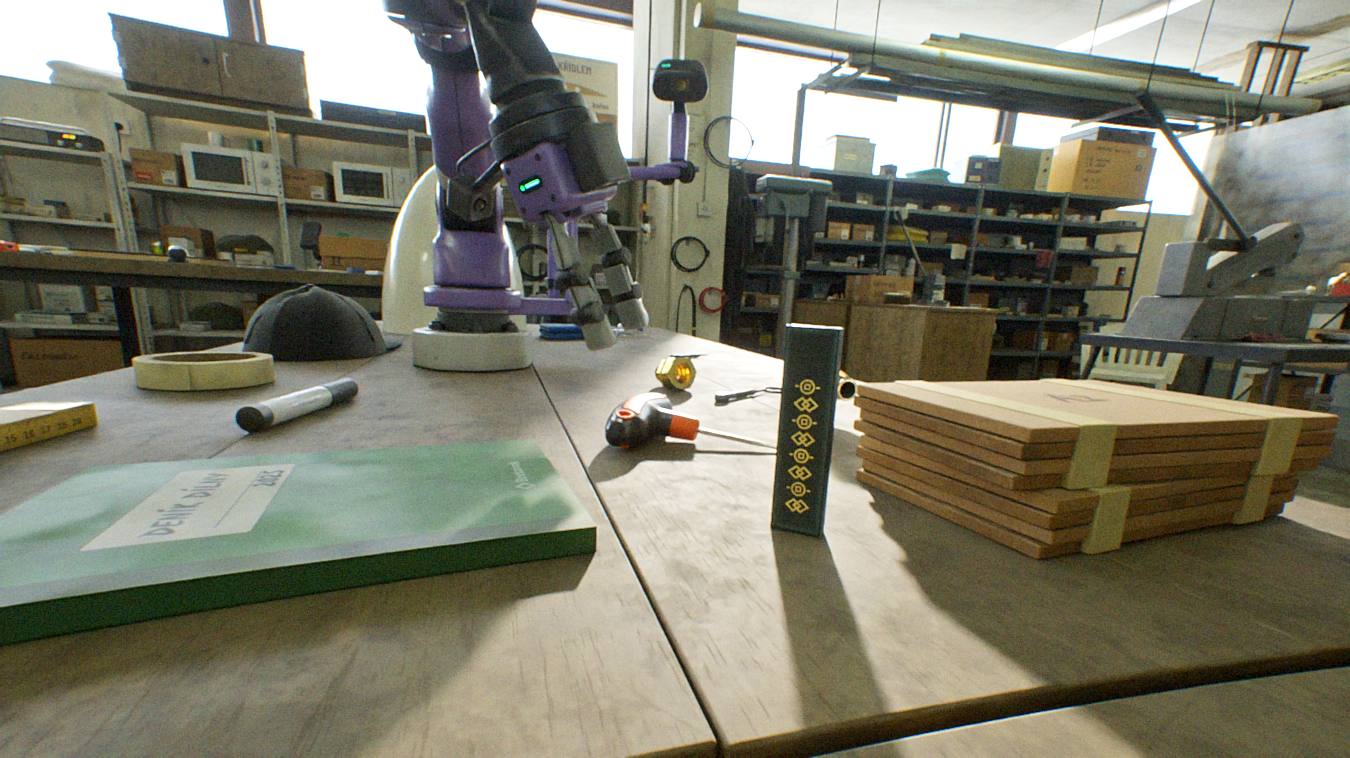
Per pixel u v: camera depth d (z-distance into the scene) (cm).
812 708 16.1
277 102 379.5
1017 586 23.7
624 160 37.5
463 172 66.9
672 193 391.6
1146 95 199.6
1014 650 19.3
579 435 44.2
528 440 37.6
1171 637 20.8
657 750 14.5
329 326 78.1
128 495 26.3
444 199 71.1
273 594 20.4
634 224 480.3
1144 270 677.7
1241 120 445.3
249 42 370.3
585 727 15.1
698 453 40.7
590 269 498.4
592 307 38.3
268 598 20.4
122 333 280.9
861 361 404.1
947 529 29.1
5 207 366.9
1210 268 230.9
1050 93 392.4
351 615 19.7
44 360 377.8
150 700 15.8
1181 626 21.5
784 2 471.0
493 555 23.1
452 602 20.6
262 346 76.0
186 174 373.8
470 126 61.3
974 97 416.3
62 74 387.2
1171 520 29.4
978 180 532.5
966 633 20.1
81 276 178.3
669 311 406.4
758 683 17.0
